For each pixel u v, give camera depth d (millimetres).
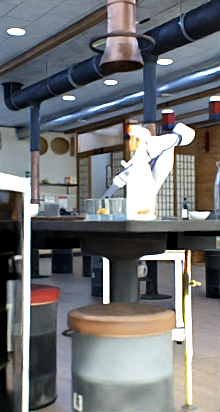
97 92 8718
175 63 7181
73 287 6258
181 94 8911
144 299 5262
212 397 2370
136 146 1655
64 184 11944
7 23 5743
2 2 5213
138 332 1596
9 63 7032
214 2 4674
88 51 6651
